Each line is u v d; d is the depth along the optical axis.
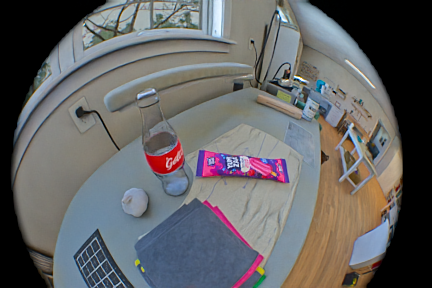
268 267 0.142
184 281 0.110
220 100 0.464
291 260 0.143
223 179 0.240
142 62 0.278
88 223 0.163
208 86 0.614
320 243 0.804
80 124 0.230
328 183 1.266
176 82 0.214
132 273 0.128
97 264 0.117
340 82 1.572
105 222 0.173
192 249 0.137
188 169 0.253
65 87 0.105
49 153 0.149
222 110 0.407
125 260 0.140
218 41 0.390
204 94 0.635
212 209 0.199
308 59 2.012
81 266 0.098
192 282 0.110
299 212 0.196
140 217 0.189
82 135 0.259
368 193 1.044
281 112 0.447
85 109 0.220
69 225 0.144
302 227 0.177
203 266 0.123
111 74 0.225
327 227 0.896
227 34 0.380
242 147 0.294
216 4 0.188
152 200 0.210
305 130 0.378
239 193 0.223
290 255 0.149
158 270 0.116
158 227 0.176
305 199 0.212
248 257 0.135
